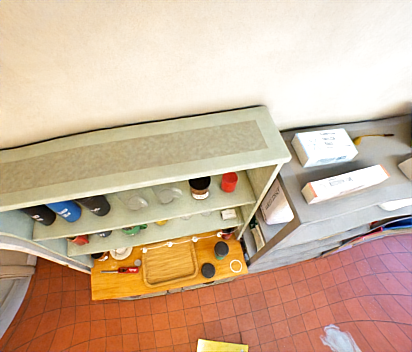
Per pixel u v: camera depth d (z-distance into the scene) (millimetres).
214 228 1067
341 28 489
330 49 531
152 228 1071
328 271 2004
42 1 360
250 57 527
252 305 1882
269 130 606
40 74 445
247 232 1346
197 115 660
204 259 1295
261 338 1728
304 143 702
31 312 1846
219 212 1110
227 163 550
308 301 1871
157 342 1724
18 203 496
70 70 457
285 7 426
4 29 387
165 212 817
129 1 368
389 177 688
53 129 590
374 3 473
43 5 362
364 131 799
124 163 554
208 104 632
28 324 1809
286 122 771
